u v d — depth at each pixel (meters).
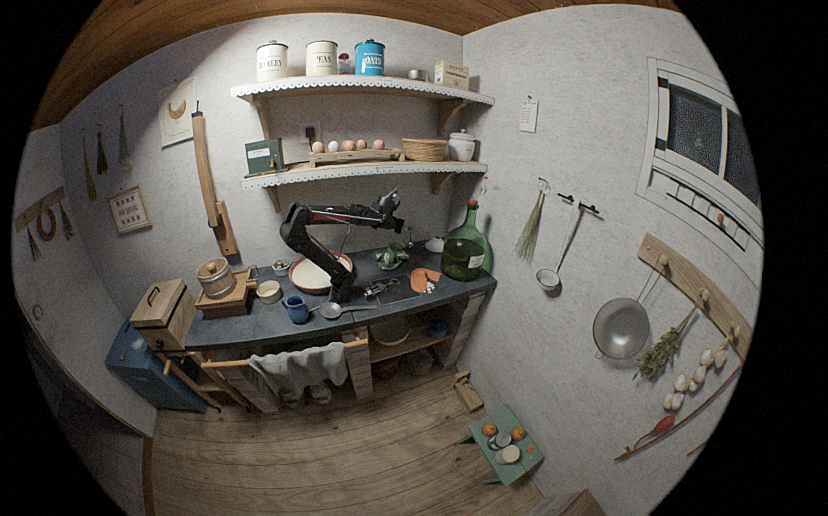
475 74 0.766
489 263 0.973
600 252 0.459
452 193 1.166
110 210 0.493
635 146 0.288
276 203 0.829
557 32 0.342
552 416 0.585
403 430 0.990
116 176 0.467
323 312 0.743
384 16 0.600
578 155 0.473
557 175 0.566
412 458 0.833
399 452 0.868
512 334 0.858
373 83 0.573
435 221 1.221
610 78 0.274
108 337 0.523
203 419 0.815
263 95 0.571
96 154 0.345
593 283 0.487
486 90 0.745
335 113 0.785
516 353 0.832
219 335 0.606
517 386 0.813
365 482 0.703
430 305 0.826
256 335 0.636
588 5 0.179
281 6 0.420
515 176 0.740
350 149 0.698
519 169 0.714
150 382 0.593
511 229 0.814
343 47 0.647
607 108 0.327
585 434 0.403
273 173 0.622
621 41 0.171
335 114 0.787
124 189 0.518
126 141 0.434
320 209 0.600
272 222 0.913
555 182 0.580
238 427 0.857
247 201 0.826
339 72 0.701
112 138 0.378
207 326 0.629
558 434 0.528
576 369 0.523
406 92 0.736
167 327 0.559
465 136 0.819
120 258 0.617
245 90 0.454
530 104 0.571
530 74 0.524
